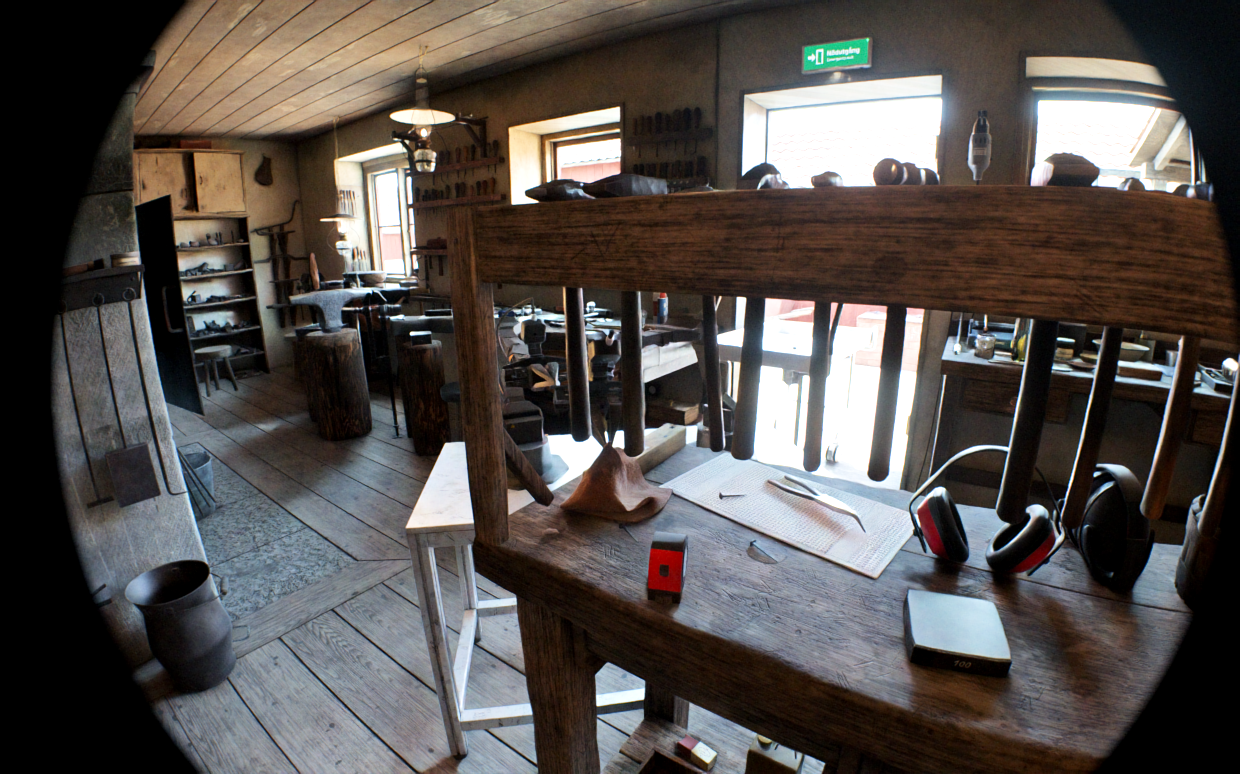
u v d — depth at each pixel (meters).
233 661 1.440
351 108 4.082
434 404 3.063
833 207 0.385
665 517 0.786
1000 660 0.456
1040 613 0.547
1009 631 0.524
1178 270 0.273
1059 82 2.085
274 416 3.825
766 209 0.414
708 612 0.579
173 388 1.628
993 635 0.488
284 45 2.598
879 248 0.374
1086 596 0.566
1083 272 0.306
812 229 0.398
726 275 0.445
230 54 2.575
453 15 2.462
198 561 1.434
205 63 2.620
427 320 3.277
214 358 4.267
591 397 0.855
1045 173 0.359
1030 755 0.377
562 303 3.598
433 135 3.968
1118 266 0.294
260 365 5.230
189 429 3.496
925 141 7.647
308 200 5.290
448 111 3.821
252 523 2.295
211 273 4.564
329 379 3.241
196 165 4.212
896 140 8.004
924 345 2.404
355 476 2.837
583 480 0.805
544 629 0.732
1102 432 0.395
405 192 4.900
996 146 2.068
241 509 2.416
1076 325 1.859
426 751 1.236
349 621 1.702
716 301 2.689
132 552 1.351
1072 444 2.140
